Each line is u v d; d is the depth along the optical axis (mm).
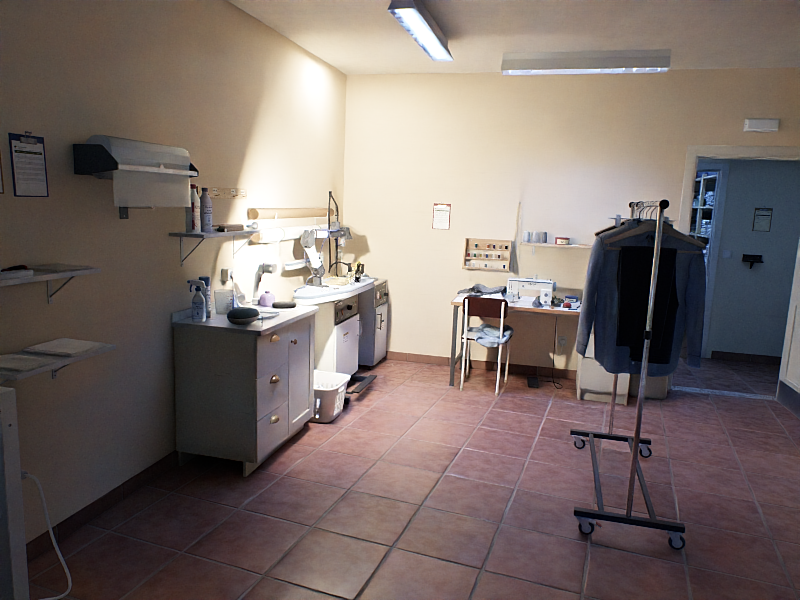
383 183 5831
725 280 6500
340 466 3616
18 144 2362
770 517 3202
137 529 2861
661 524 2847
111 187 2877
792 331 4997
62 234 2615
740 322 6524
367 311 5581
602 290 3061
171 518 2969
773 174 6235
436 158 5664
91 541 2753
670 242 2917
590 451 3981
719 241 6448
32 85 2410
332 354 4698
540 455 3886
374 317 5575
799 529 3091
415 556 2728
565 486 3468
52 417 2641
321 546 2778
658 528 2854
